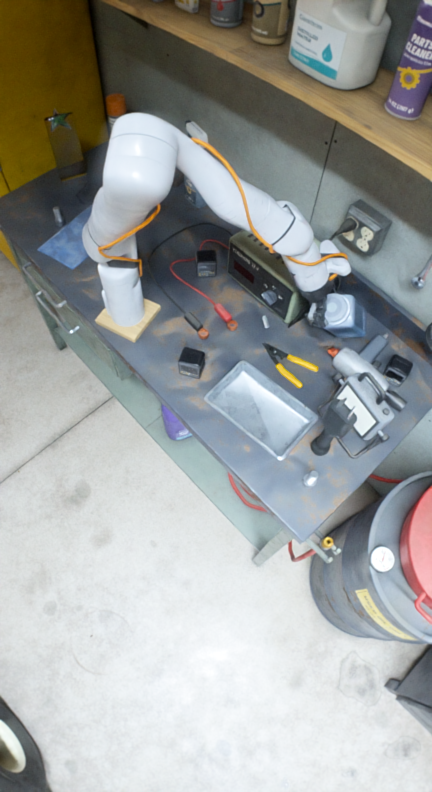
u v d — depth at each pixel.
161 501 1.945
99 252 0.892
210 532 1.899
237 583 1.815
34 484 1.946
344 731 1.582
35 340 2.256
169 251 1.367
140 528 1.892
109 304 1.158
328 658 1.701
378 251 1.152
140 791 1.462
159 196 0.592
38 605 1.733
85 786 1.457
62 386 2.153
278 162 1.207
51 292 1.537
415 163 0.681
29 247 1.358
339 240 1.233
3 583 1.760
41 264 1.330
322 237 1.275
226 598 1.788
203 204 1.439
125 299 1.122
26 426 2.059
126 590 1.782
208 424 1.134
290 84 0.752
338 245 1.248
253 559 1.803
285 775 1.508
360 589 1.264
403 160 0.694
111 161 0.555
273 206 0.731
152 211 1.439
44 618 1.713
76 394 2.139
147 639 1.705
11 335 2.263
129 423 2.090
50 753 1.498
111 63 1.437
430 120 0.729
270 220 0.736
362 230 1.077
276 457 1.071
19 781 1.221
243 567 1.844
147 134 0.545
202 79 1.193
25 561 1.805
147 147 0.547
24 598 1.741
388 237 1.097
